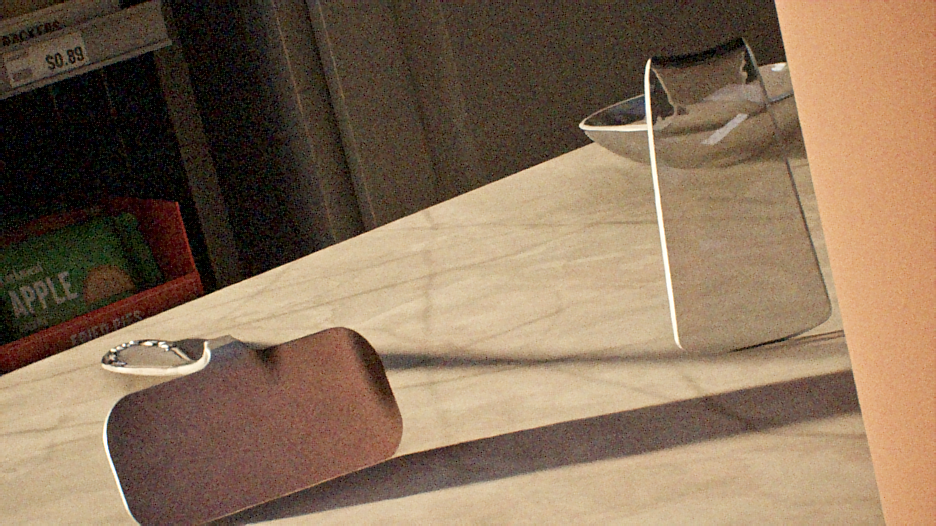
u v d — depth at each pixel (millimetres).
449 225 518
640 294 427
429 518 340
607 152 551
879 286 255
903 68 238
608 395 375
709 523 312
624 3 1942
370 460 370
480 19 1864
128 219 1829
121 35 1725
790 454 330
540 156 1905
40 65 1691
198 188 1781
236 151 1907
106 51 1720
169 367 419
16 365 1709
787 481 320
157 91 1769
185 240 1782
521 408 379
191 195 1781
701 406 359
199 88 1922
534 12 1892
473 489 348
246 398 369
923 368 252
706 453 338
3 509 395
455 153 1863
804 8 252
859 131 248
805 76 258
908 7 235
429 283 473
